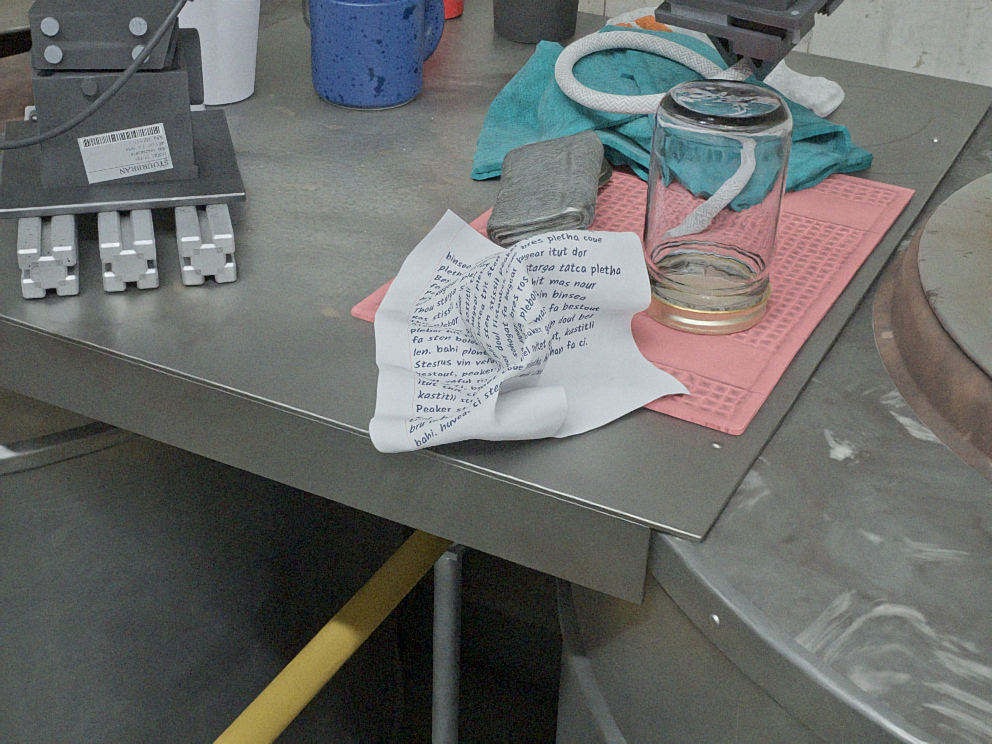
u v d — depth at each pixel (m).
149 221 0.849
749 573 0.647
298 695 0.963
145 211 0.861
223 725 1.210
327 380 0.766
